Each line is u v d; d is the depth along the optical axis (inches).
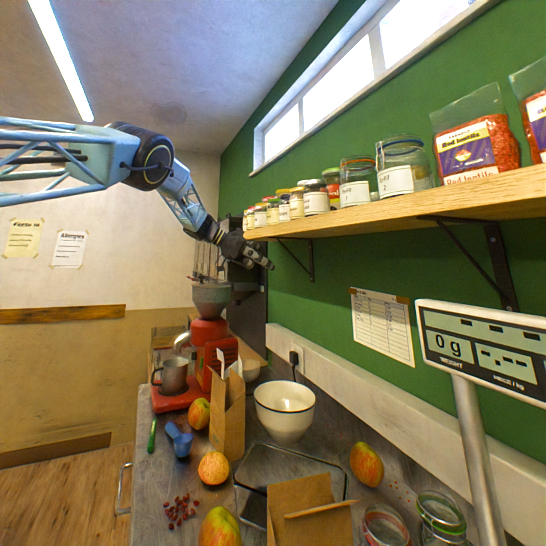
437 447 20.76
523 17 20.71
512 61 21.05
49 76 64.84
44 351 77.84
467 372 15.58
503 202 12.87
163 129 91.47
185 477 24.73
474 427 15.20
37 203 86.52
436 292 24.47
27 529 54.01
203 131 92.47
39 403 74.64
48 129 13.96
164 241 97.39
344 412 32.03
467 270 22.33
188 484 23.98
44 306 80.47
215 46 54.67
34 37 53.12
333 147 41.33
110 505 59.43
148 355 83.95
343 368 30.99
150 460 26.69
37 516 56.69
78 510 58.15
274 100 65.56
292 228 31.37
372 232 31.84
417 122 28.26
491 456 17.68
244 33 51.35
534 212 16.69
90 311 83.55
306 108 57.32
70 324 81.57
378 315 30.03
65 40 53.17
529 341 13.32
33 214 85.38
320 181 30.17
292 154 53.63
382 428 25.36
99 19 48.79
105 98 73.69
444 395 22.88
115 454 74.51
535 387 12.96
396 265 28.66
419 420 22.26
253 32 51.08
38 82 67.21
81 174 16.61
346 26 42.41
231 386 31.78
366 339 31.21
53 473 67.77
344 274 35.90
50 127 14.04
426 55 28.16
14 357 75.24
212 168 111.53
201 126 88.89
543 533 15.16
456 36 25.42
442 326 17.09
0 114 83.23
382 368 28.83
